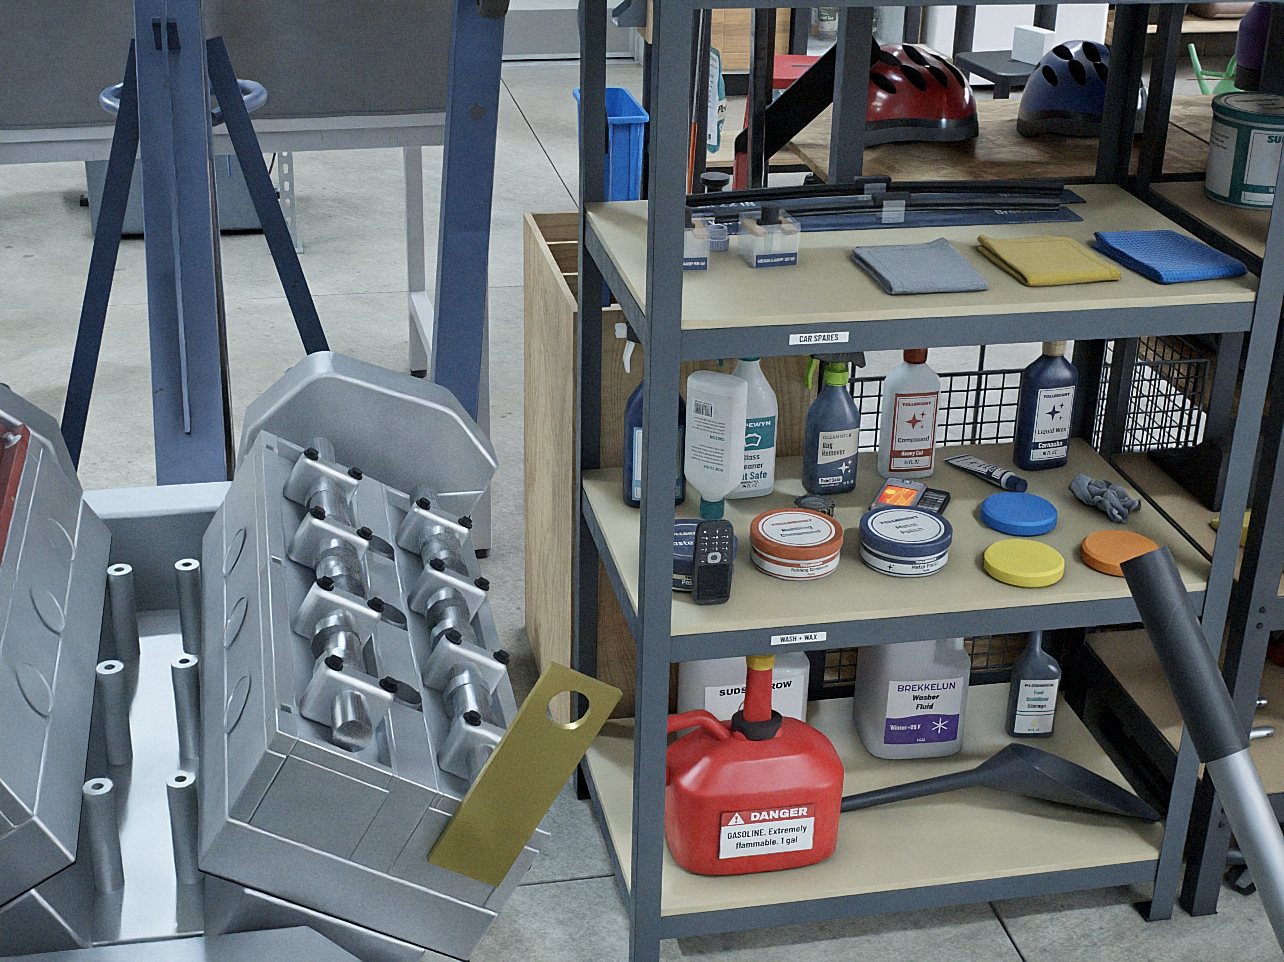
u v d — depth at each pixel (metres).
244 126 2.680
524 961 2.534
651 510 2.194
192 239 2.254
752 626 2.296
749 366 2.537
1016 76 4.608
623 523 2.528
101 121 3.080
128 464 3.963
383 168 6.094
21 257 5.196
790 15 6.991
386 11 3.110
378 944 1.172
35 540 1.354
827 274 2.262
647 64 5.455
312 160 6.165
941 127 2.730
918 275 2.227
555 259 2.909
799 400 2.747
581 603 2.779
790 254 2.279
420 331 4.176
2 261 5.162
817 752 2.504
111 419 4.179
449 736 1.185
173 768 1.335
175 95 2.292
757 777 2.469
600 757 2.777
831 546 2.381
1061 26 7.186
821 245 2.366
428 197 5.805
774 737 2.500
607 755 2.783
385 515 1.474
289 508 1.415
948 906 2.663
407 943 1.178
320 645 1.210
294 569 1.326
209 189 2.297
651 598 2.245
